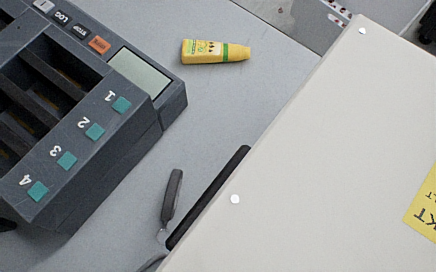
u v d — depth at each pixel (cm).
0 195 37.4
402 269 26.8
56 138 39.7
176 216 48.9
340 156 30.0
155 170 51.2
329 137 30.6
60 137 39.8
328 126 30.9
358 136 30.6
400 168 29.6
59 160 38.5
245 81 56.6
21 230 48.0
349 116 31.3
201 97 55.5
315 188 29.0
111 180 46.9
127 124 41.4
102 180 44.6
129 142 44.6
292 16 157.4
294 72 57.3
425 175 29.4
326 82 32.5
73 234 47.0
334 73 32.8
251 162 29.7
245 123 54.0
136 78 48.4
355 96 32.0
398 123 31.1
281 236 27.6
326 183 29.1
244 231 27.7
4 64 43.2
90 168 40.3
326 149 30.2
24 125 46.8
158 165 51.5
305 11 149.4
